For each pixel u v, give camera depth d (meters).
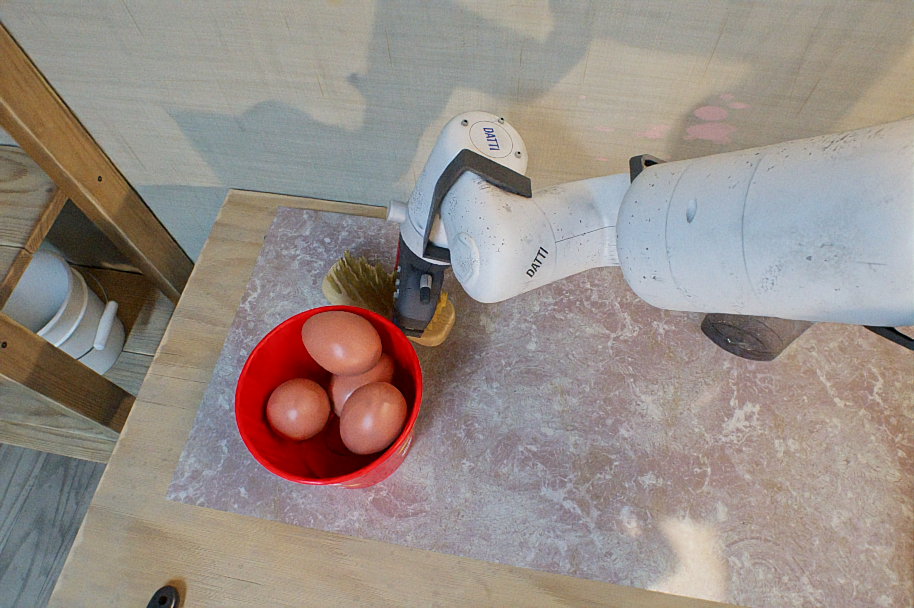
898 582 0.556
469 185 0.428
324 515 0.602
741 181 0.258
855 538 0.576
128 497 0.619
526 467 0.620
